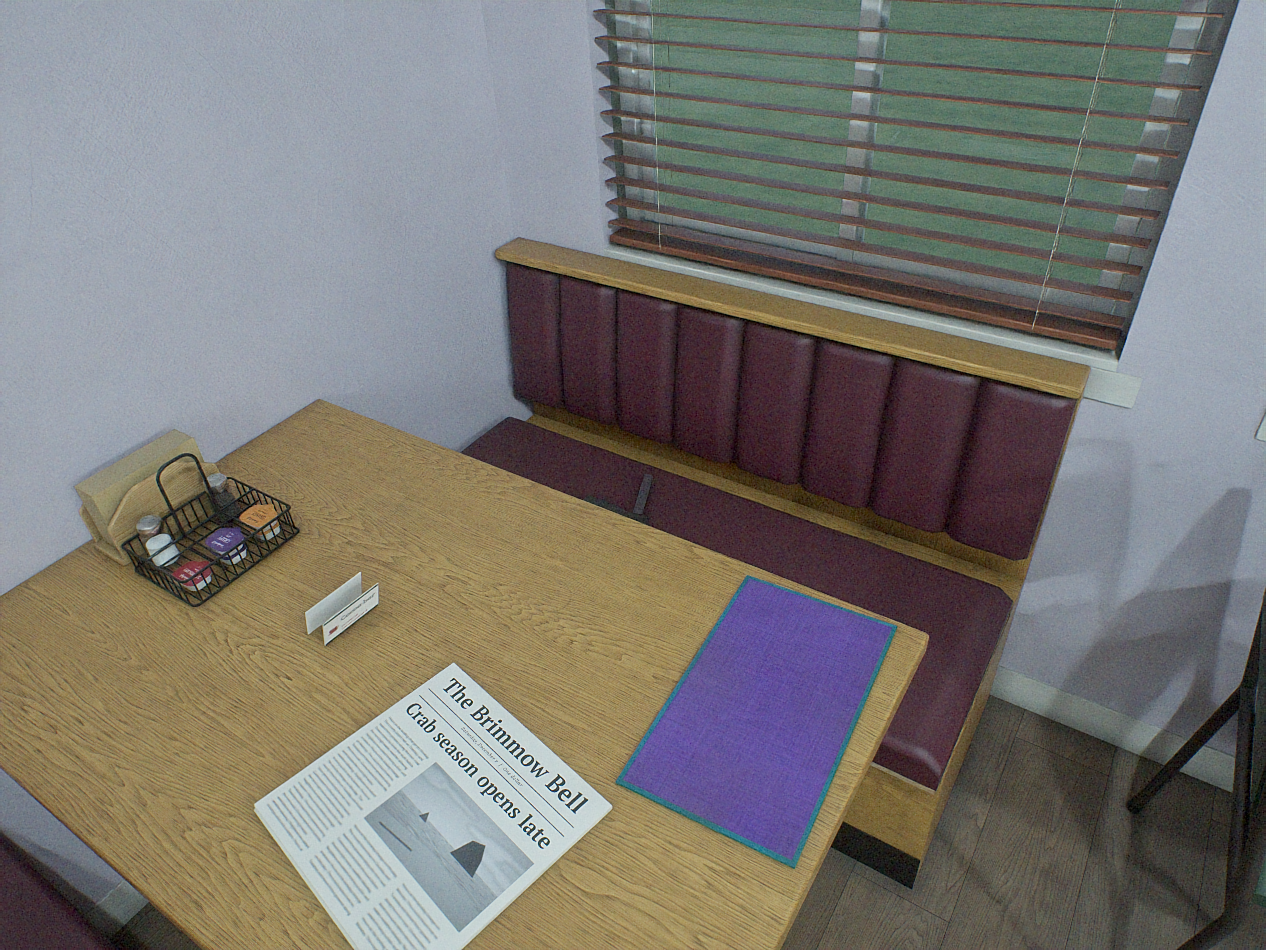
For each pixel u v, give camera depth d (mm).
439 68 1652
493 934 842
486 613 1177
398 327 1763
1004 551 1576
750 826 911
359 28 1481
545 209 1885
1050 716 1867
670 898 860
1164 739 1736
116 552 1298
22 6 1073
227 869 908
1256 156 1156
